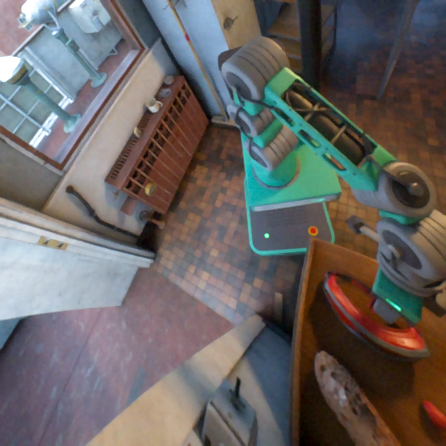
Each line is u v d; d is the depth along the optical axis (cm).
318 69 57.2
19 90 289.3
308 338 50.9
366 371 46.1
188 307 133.6
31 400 136.2
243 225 155.2
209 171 193.6
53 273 105.3
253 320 104.1
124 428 28.9
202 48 158.1
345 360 47.5
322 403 45.8
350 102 180.1
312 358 49.1
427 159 133.8
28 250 94.8
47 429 126.2
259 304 122.0
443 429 40.3
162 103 160.6
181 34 156.1
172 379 39.9
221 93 190.6
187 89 181.8
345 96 185.4
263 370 64.0
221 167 191.8
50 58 319.1
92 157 128.7
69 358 140.0
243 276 134.2
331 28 206.6
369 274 53.5
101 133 132.9
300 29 50.9
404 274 32.0
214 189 181.6
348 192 140.9
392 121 156.4
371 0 242.9
